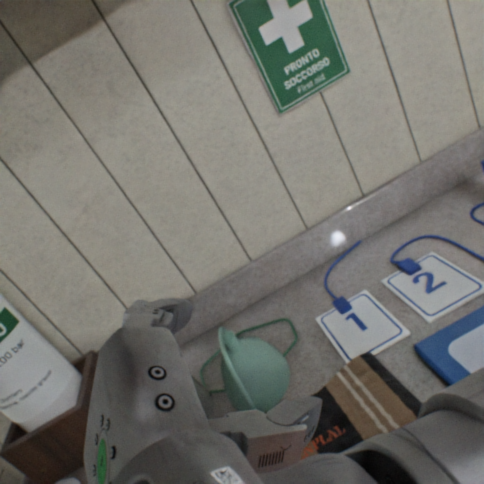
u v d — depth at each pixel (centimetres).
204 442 14.6
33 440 55.6
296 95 60.0
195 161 61.4
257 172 63.9
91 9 51.9
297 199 67.0
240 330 66.7
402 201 68.9
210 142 60.8
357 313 56.3
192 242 66.2
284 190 65.9
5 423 72.1
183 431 15.1
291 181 65.6
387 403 42.3
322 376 51.0
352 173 67.2
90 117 56.4
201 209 64.4
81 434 56.7
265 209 66.5
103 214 61.7
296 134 62.9
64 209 60.3
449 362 42.7
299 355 55.8
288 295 68.0
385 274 60.6
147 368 18.0
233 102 59.3
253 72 58.3
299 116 62.0
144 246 64.9
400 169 68.6
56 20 51.6
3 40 51.3
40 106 54.8
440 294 51.9
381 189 67.4
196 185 62.8
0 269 61.8
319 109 62.2
